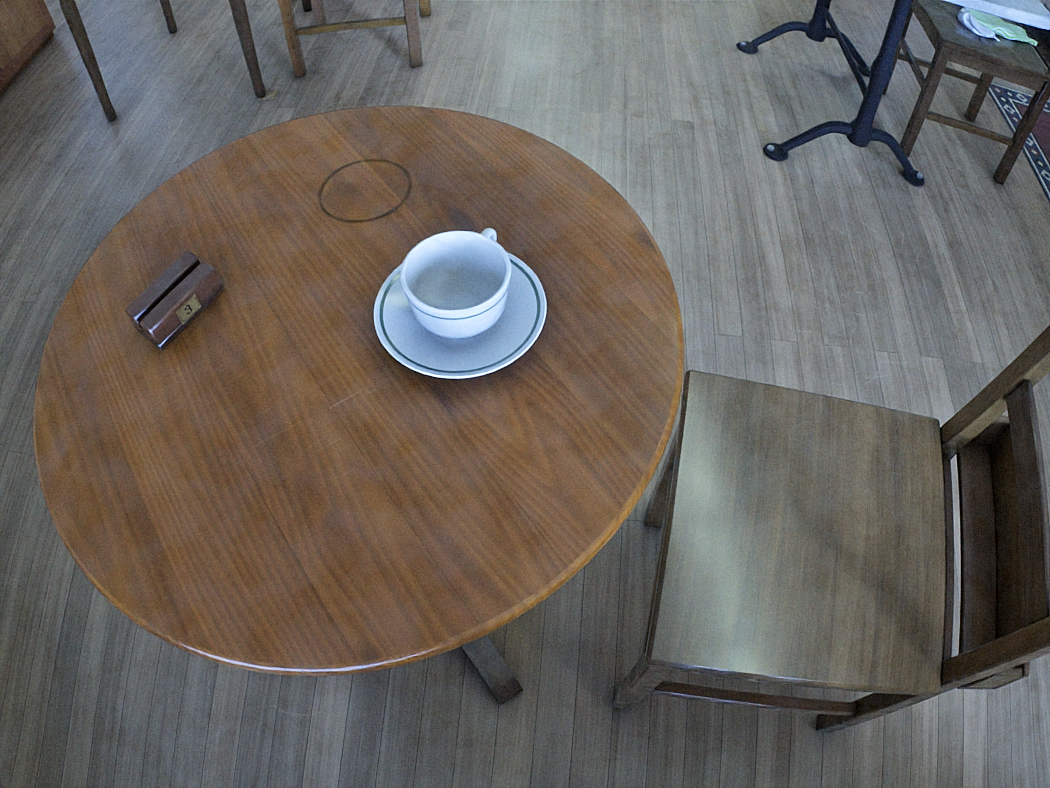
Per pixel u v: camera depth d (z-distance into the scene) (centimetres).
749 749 113.4
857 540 84.9
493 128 80.9
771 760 112.1
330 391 63.1
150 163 191.2
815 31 203.8
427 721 117.0
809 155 189.6
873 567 83.0
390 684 120.3
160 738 112.6
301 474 59.0
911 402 148.5
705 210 176.7
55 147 201.2
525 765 113.2
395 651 51.8
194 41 228.7
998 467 89.0
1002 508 85.5
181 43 229.0
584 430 61.1
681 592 82.2
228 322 67.1
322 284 69.2
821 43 224.3
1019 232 178.7
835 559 83.7
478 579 54.7
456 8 229.5
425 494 58.2
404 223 73.2
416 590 54.2
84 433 60.9
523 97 200.2
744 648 78.6
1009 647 64.0
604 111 196.9
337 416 61.8
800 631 79.3
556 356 64.8
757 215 176.2
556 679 120.9
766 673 77.0
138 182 187.0
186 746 112.3
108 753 109.8
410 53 204.8
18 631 120.6
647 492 138.6
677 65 210.6
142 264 71.4
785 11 235.7
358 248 71.5
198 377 63.9
